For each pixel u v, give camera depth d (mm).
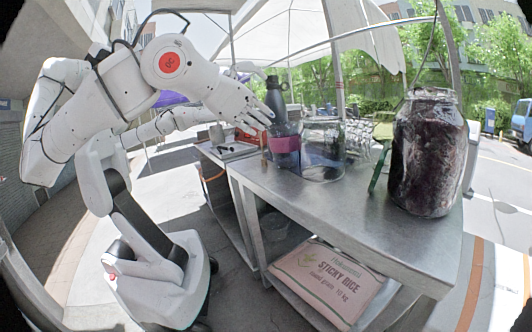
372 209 243
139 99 173
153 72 155
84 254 808
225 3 1331
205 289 587
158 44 138
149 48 135
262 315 635
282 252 944
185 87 199
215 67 223
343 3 871
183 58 168
